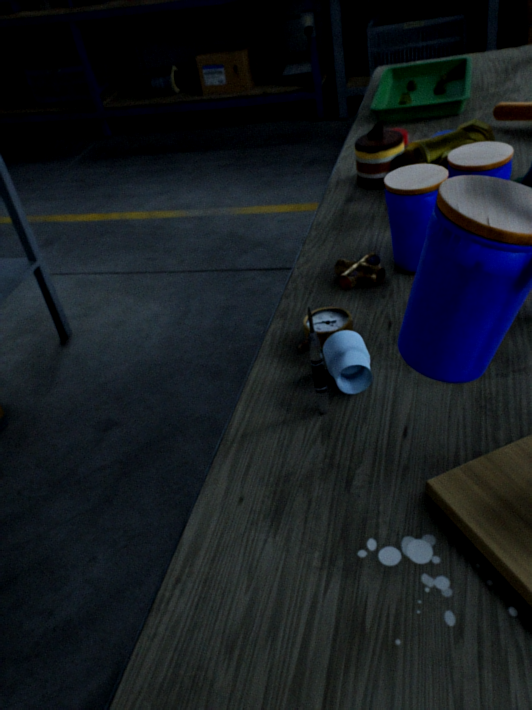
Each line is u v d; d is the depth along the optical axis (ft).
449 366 1.708
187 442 6.753
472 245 1.515
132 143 14.519
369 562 2.102
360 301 3.274
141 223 11.199
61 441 7.085
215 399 7.223
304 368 2.923
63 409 7.514
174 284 9.388
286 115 14.394
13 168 14.305
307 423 2.641
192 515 2.363
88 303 9.333
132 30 15.952
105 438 7.007
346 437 2.545
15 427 7.398
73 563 5.798
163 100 14.471
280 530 2.250
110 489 6.411
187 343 8.167
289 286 3.494
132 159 13.731
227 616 2.035
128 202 11.994
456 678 1.799
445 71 5.719
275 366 2.967
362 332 3.067
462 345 1.664
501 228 1.475
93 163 13.877
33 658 5.177
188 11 15.448
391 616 1.954
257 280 9.114
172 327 8.509
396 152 4.152
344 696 1.805
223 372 7.585
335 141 12.743
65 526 6.141
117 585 5.544
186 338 8.258
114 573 5.642
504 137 4.544
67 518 6.213
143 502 6.208
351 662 1.870
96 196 12.438
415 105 4.987
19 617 5.478
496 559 1.988
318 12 14.861
